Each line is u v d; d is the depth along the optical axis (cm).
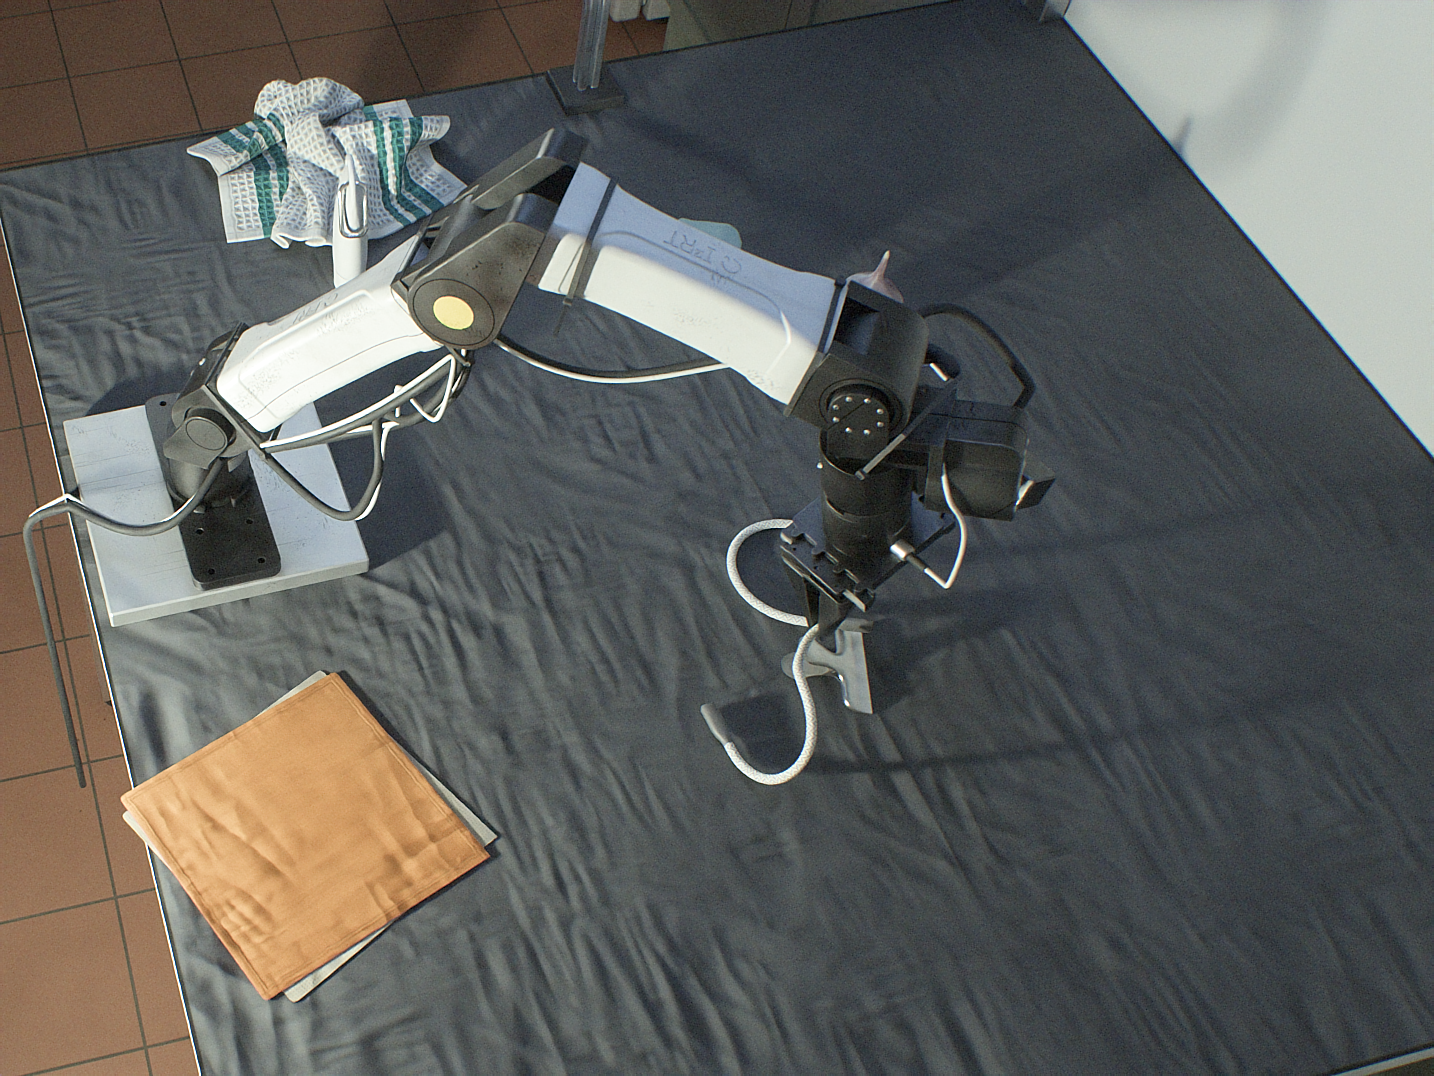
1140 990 116.9
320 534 138.0
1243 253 157.9
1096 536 139.3
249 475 139.1
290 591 136.9
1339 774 126.4
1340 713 129.4
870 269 157.2
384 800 125.7
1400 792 125.5
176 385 149.8
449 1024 116.0
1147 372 149.5
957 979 117.5
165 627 135.0
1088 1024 115.6
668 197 163.0
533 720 129.8
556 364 116.5
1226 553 138.1
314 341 119.3
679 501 141.8
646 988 117.3
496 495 142.3
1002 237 159.4
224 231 160.9
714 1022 115.9
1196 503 141.1
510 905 121.0
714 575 137.4
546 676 132.0
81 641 239.2
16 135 301.2
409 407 148.0
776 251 158.6
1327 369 149.5
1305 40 147.5
